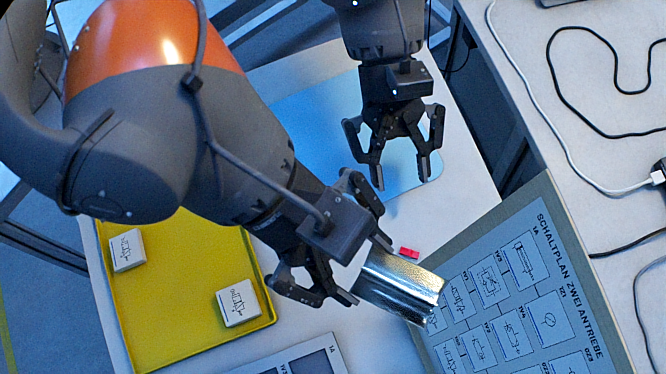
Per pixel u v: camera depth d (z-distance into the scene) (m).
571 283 0.520
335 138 0.820
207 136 0.328
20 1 0.252
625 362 0.487
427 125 0.830
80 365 1.496
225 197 0.385
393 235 0.800
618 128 0.839
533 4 0.877
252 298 0.760
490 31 0.863
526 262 0.564
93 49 0.284
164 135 0.306
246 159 0.375
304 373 0.757
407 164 0.815
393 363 0.770
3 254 1.546
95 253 0.786
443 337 0.721
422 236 0.801
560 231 0.516
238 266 0.785
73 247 1.556
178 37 0.303
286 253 0.482
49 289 1.531
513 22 0.868
